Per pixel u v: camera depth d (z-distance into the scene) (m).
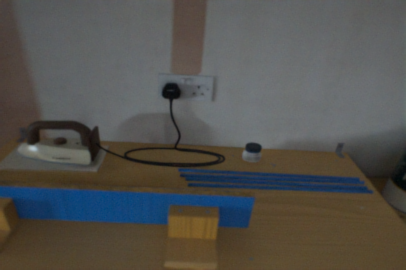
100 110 0.961
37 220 0.682
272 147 1.035
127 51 0.858
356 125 0.986
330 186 0.852
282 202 0.785
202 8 0.795
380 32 0.826
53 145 0.867
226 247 0.643
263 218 0.728
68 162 0.865
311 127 0.991
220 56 0.865
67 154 0.855
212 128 0.995
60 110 0.962
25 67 0.885
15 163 0.863
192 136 1.013
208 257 0.597
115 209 0.644
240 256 0.624
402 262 0.634
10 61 0.876
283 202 0.786
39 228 0.662
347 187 0.852
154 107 0.954
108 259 0.600
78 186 0.622
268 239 0.670
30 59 0.872
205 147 1.019
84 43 0.847
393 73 0.889
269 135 1.009
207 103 0.946
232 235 0.674
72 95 0.933
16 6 0.795
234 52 0.858
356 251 0.653
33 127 0.840
